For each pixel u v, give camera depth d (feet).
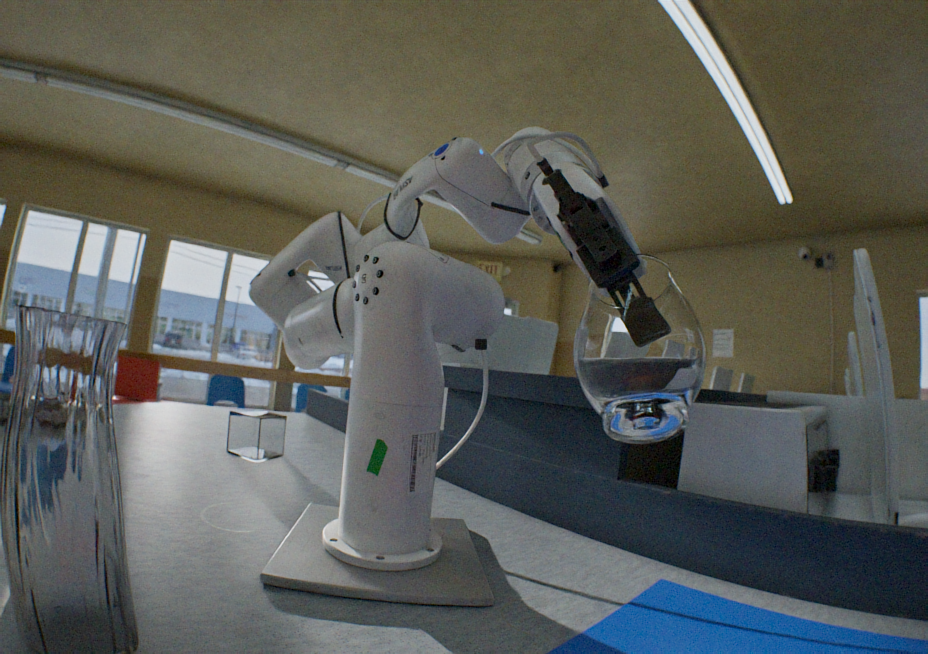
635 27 4.992
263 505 1.562
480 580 1.132
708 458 1.421
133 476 1.489
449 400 2.511
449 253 18.475
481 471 2.202
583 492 1.698
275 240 14.580
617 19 4.920
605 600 1.082
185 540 1.094
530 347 4.296
